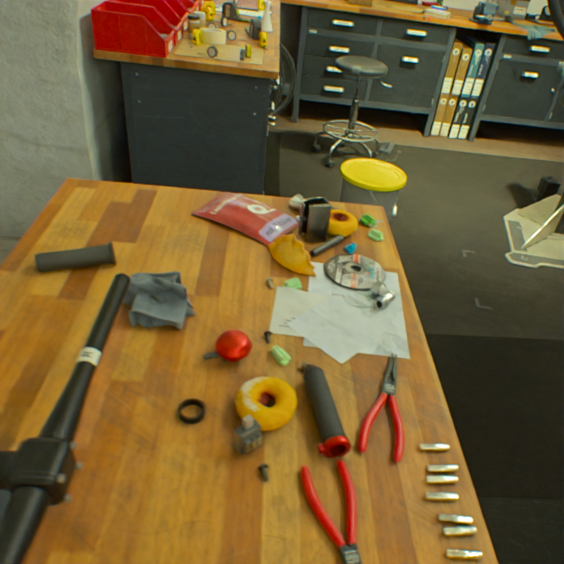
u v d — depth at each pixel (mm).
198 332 794
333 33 3657
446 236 2881
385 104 3983
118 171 2620
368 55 3758
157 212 1061
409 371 783
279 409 658
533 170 3853
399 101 3974
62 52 1912
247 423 612
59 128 2085
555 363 2138
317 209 996
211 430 655
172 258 939
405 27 3653
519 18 4076
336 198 3083
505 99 3999
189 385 709
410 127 4295
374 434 681
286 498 594
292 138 3760
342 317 862
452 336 2199
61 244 932
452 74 3893
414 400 738
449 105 4039
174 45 2127
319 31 3645
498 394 1955
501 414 1876
